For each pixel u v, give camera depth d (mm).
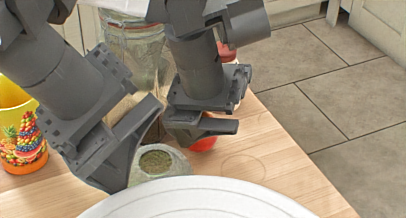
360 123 2290
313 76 2530
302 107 2359
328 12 2843
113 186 559
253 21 664
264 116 912
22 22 408
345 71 2561
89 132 525
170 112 744
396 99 2412
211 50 682
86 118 508
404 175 2073
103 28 746
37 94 486
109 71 528
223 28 666
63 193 780
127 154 546
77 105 503
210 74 702
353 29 2833
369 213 1934
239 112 918
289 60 2620
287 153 847
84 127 508
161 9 617
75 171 504
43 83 475
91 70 510
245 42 679
